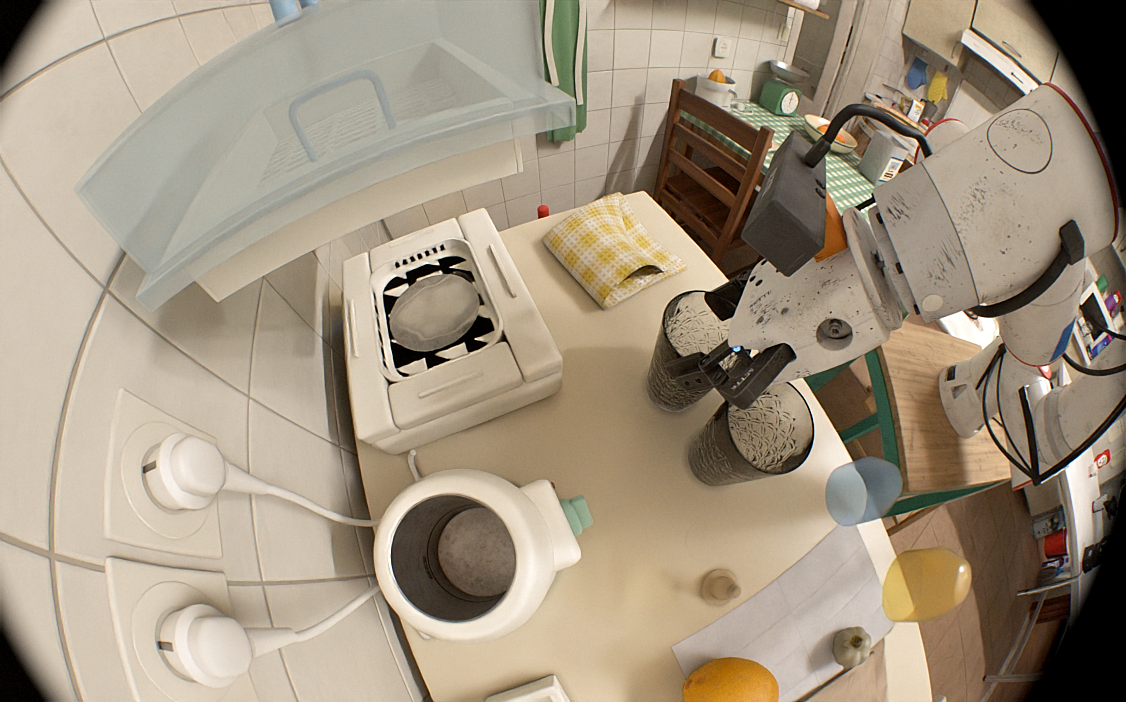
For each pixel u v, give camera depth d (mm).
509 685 226
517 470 336
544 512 230
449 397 292
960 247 71
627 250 406
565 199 1361
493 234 392
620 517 304
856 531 253
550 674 231
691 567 271
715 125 861
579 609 263
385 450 316
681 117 1175
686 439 336
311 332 384
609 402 365
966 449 288
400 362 337
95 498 64
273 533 191
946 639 455
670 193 1326
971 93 591
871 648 173
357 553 289
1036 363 66
